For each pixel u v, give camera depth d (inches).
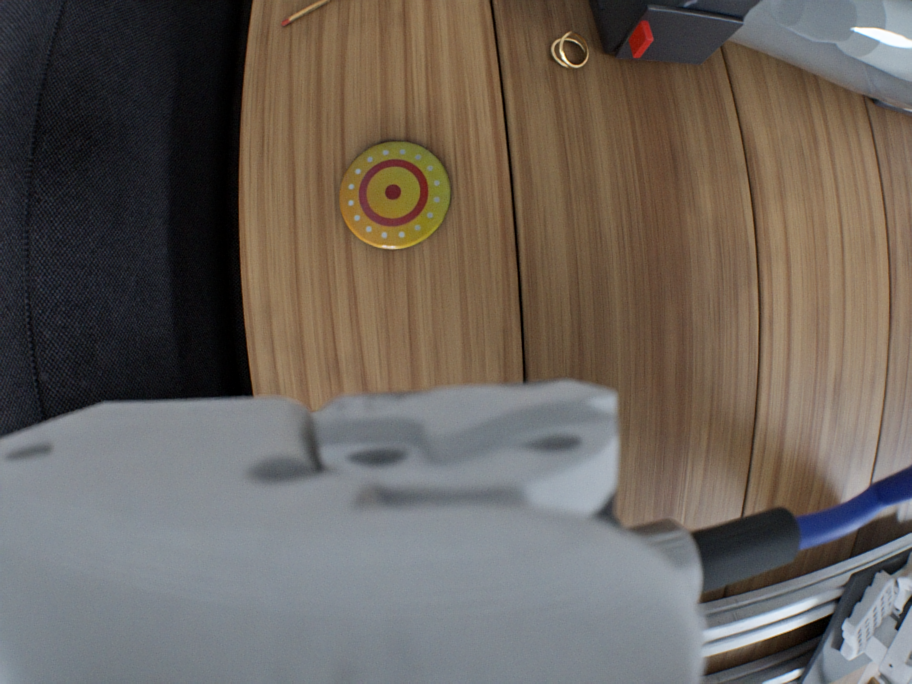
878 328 8.54
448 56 7.96
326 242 8.39
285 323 8.56
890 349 8.61
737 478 8.94
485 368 8.64
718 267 8.41
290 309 8.53
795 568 9.31
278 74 7.98
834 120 7.93
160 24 9.29
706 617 8.87
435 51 7.95
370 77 8.01
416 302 8.51
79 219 7.56
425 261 8.43
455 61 7.98
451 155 8.21
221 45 13.23
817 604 8.18
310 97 8.05
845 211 8.21
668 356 8.62
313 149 8.18
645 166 8.20
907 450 8.96
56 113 6.33
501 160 8.21
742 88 7.93
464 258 8.42
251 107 8.06
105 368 8.56
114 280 9.01
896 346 8.59
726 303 8.49
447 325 8.56
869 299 8.45
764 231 8.31
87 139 7.45
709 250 8.38
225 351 15.27
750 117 8.02
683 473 8.90
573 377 8.66
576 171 8.23
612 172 8.22
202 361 13.58
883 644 6.91
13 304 6.02
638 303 8.50
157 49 9.49
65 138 6.75
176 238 11.97
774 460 8.90
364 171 8.03
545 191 8.28
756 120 8.02
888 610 7.42
